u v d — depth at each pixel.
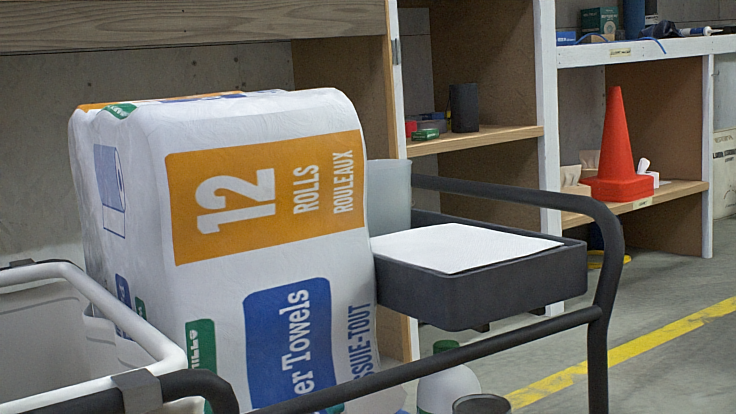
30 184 2.677
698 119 4.004
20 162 2.651
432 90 3.707
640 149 4.301
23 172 2.660
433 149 2.872
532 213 3.345
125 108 0.848
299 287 0.814
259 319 0.793
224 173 0.754
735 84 5.308
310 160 0.803
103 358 0.872
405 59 3.591
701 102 3.976
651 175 3.774
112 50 2.807
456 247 0.902
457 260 0.844
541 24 3.145
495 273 0.799
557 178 3.298
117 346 0.803
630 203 3.625
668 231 4.248
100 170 0.896
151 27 2.200
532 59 3.206
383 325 3.036
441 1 3.568
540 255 0.831
